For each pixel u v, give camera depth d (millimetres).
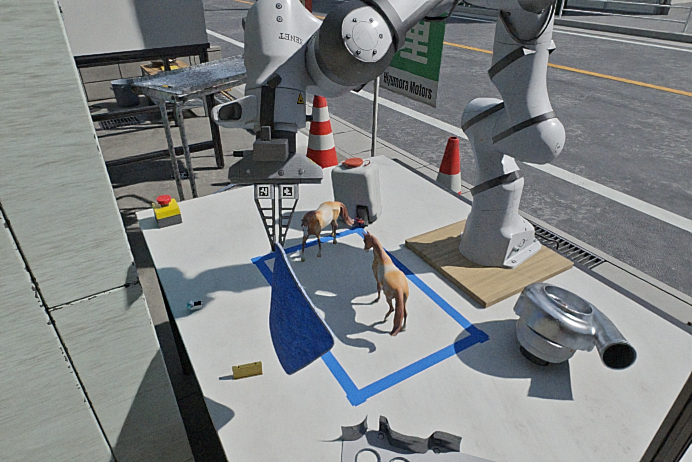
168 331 1965
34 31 467
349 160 1290
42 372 638
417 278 1121
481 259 1136
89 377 682
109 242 607
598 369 874
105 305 645
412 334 956
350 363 889
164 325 1996
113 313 657
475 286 1066
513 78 910
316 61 599
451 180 2079
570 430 762
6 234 537
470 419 781
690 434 339
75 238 581
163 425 805
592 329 833
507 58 895
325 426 770
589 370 872
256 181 654
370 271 1146
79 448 730
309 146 3112
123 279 642
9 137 496
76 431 713
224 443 743
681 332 959
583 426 768
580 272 1141
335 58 561
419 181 1600
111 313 655
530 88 911
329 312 1015
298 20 622
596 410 795
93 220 584
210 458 1468
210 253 1216
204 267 1162
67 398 678
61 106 509
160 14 2761
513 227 1107
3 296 565
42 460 703
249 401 813
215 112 617
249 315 1007
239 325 980
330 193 1520
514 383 846
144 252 2486
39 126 506
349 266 1165
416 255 1207
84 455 742
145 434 792
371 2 567
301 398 818
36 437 679
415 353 911
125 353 697
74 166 544
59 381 658
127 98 4817
